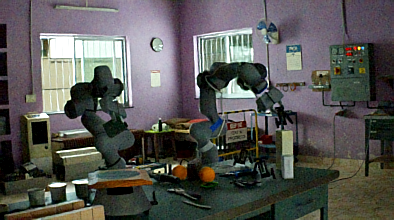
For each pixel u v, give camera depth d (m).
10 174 5.574
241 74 2.436
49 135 6.549
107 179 1.613
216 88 2.882
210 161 2.951
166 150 8.691
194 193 1.914
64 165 6.291
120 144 2.529
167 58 8.692
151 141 8.448
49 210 1.463
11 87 6.539
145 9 8.302
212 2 8.227
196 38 8.698
